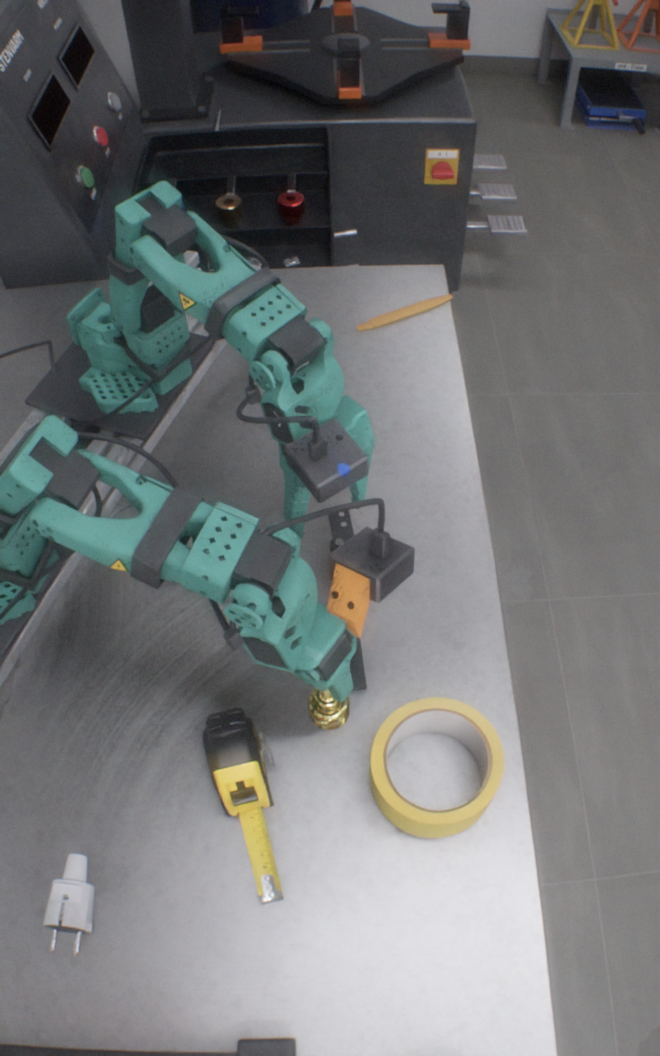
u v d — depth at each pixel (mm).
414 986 545
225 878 586
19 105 823
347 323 911
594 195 2568
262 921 569
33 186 862
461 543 752
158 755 638
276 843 602
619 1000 1284
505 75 3061
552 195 2556
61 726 648
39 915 563
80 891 549
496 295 2259
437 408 842
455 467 800
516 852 600
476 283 2286
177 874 586
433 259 2095
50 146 877
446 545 751
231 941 560
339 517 724
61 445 477
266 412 585
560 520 1839
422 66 1778
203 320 569
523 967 552
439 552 747
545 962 554
